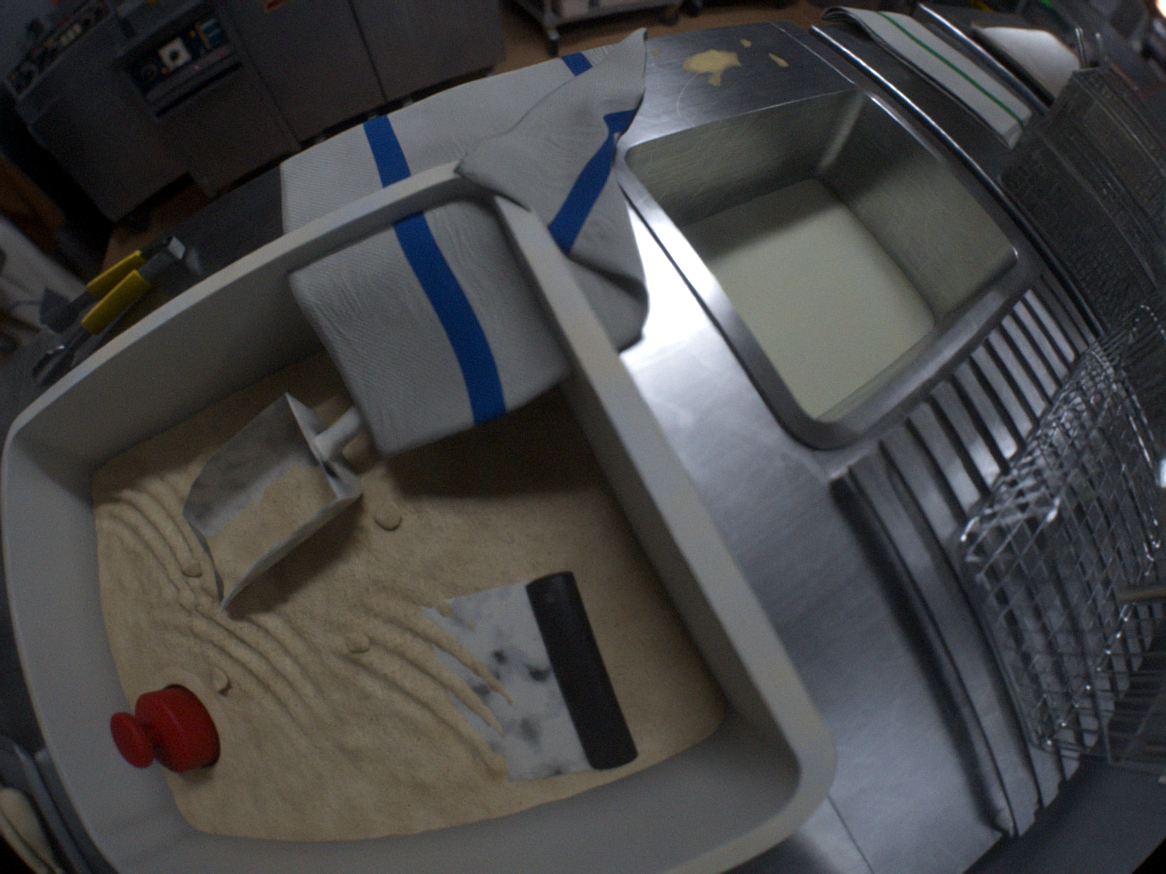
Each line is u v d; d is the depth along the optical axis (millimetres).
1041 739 89
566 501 309
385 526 292
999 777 87
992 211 296
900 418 221
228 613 248
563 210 283
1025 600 141
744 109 341
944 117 366
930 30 491
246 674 230
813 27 443
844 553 189
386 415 279
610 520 298
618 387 218
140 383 260
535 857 133
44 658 112
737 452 217
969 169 340
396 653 252
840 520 197
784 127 378
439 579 281
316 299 269
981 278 321
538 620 257
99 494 281
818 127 401
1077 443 180
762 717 154
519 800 197
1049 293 239
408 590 275
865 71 408
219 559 270
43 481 214
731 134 355
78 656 153
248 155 1367
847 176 442
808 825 114
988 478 181
